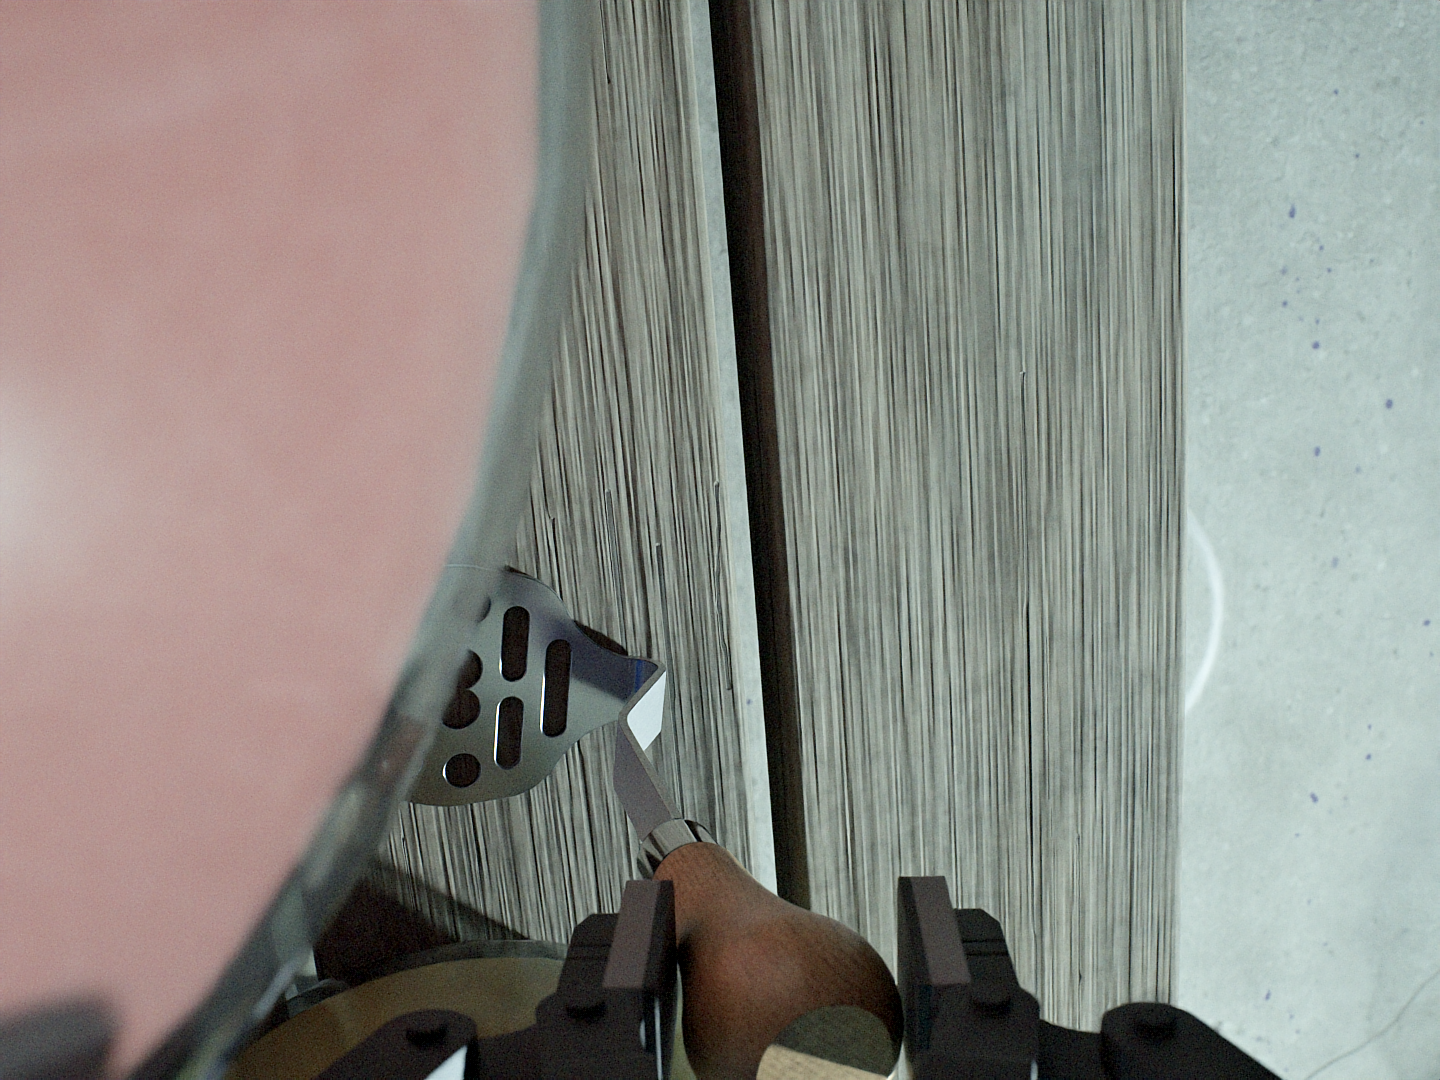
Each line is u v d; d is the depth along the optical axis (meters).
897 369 0.347
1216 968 1.192
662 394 0.333
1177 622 0.383
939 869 0.384
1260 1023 1.220
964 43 0.331
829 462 0.348
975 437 0.356
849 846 0.376
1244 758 1.145
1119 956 0.406
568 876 0.358
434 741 0.338
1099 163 0.346
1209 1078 0.169
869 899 0.381
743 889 0.236
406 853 0.346
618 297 0.325
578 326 0.325
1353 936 1.222
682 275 0.328
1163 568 0.378
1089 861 0.396
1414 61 1.031
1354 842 1.196
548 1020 0.187
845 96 0.327
